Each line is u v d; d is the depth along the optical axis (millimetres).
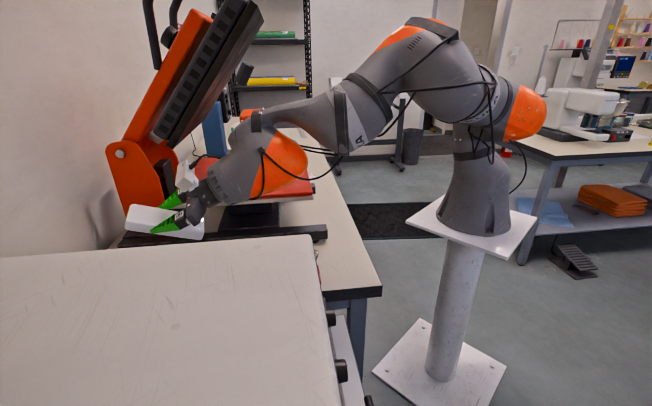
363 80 615
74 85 873
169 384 299
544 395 1354
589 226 2156
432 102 609
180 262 473
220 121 1536
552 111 2112
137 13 1303
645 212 2333
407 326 1699
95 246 918
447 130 5498
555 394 1357
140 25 1324
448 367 1358
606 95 1795
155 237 906
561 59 3929
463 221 1026
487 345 1585
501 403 1325
